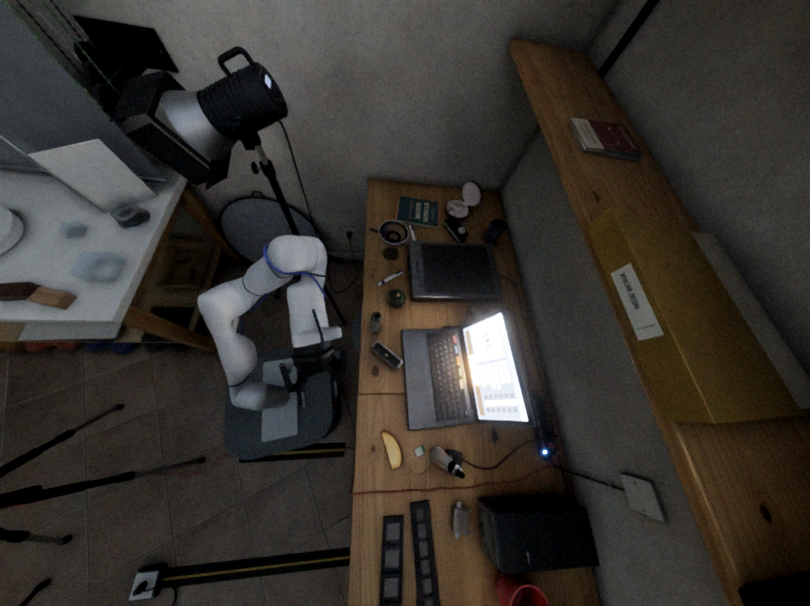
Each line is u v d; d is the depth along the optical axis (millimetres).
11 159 892
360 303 1693
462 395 810
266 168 766
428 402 786
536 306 963
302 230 1432
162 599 1027
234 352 671
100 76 644
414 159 1090
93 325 1210
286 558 1128
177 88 639
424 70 797
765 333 367
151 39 709
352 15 680
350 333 1598
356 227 1501
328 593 1106
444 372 831
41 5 648
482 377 772
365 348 842
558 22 704
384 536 648
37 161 749
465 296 920
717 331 335
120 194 930
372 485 690
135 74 690
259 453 1032
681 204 501
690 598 483
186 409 1304
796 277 374
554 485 757
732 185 444
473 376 809
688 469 292
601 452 677
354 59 767
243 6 659
